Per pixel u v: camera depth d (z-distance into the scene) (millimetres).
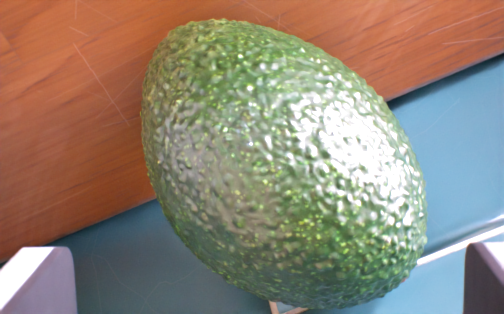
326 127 198
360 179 197
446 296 222
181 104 210
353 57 269
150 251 280
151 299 263
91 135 268
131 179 283
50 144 267
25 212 283
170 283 265
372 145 201
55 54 248
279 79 203
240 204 198
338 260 198
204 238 209
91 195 284
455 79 289
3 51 244
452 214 243
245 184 196
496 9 268
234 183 198
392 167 203
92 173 278
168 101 214
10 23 239
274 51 211
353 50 267
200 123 203
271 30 230
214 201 201
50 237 292
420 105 286
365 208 197
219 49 214
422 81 280
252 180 196
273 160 195
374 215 198
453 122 273
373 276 204
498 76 282
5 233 287
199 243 212
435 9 263
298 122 197
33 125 262
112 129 268
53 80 253
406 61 274
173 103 212
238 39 216
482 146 260
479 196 245
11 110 257
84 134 267
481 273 113
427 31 268
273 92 201
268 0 250
